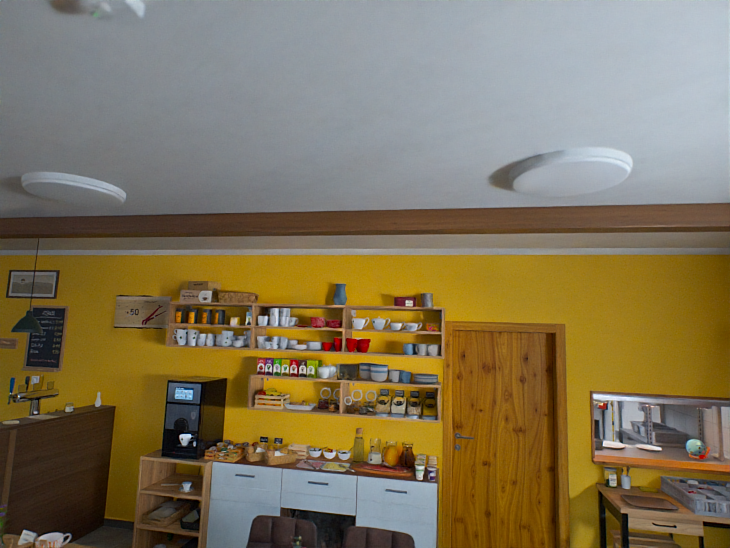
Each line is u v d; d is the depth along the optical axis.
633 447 4.131
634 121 1.588
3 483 3.343
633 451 3.976
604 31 1.135
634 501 3.139
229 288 4.380
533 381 3.841
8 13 1.145
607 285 3.722
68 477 3.910
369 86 1.423
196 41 1.231
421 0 1.052
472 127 1.675
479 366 3.942
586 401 3.641
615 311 3.685
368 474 3.500
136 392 4.432
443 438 3.803
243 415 4.188
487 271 3.925
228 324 4.334
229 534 3.574
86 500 4.106
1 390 4.739
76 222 3.243
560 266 3.812
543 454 3.753
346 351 3.871
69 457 3.919
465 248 3.932
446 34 1.167
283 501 3.525
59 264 4.800
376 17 1.113
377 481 3.408
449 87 1.413
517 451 3.795
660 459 3.731
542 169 1.923
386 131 1.733
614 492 3.325
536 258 3.859
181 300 4.175
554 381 3.762
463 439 3.891
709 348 3.520
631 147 1.798
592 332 3.698
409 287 4.039
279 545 2.426
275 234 3.022
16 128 1.821
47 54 1.314
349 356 4.065
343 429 3.992
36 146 1.999
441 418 3.842
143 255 4.614
